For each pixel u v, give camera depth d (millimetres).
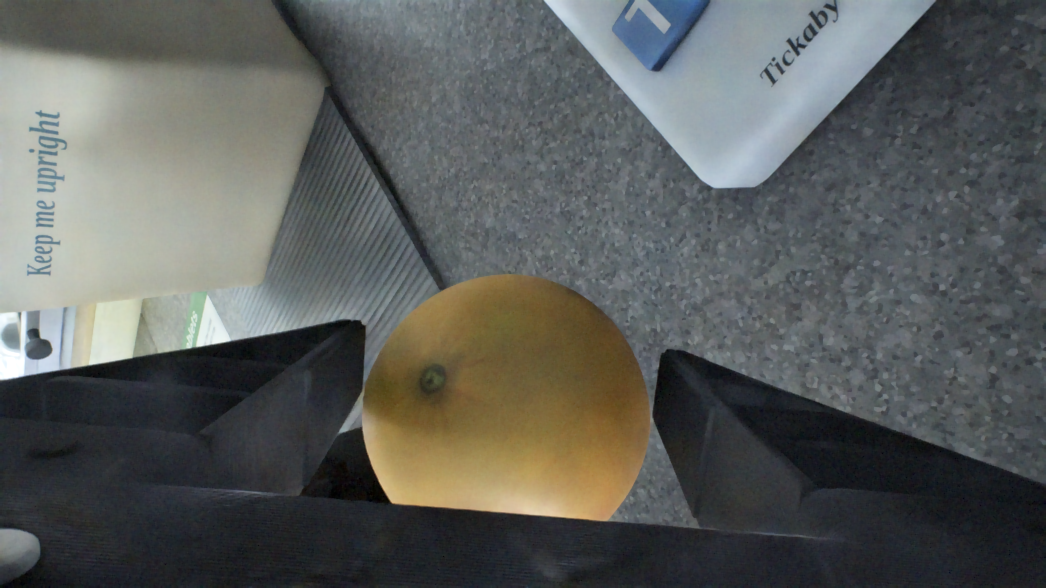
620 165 230
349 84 342
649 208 224
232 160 352
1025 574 54
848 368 185
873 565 53
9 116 275
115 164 317
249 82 323
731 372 133
